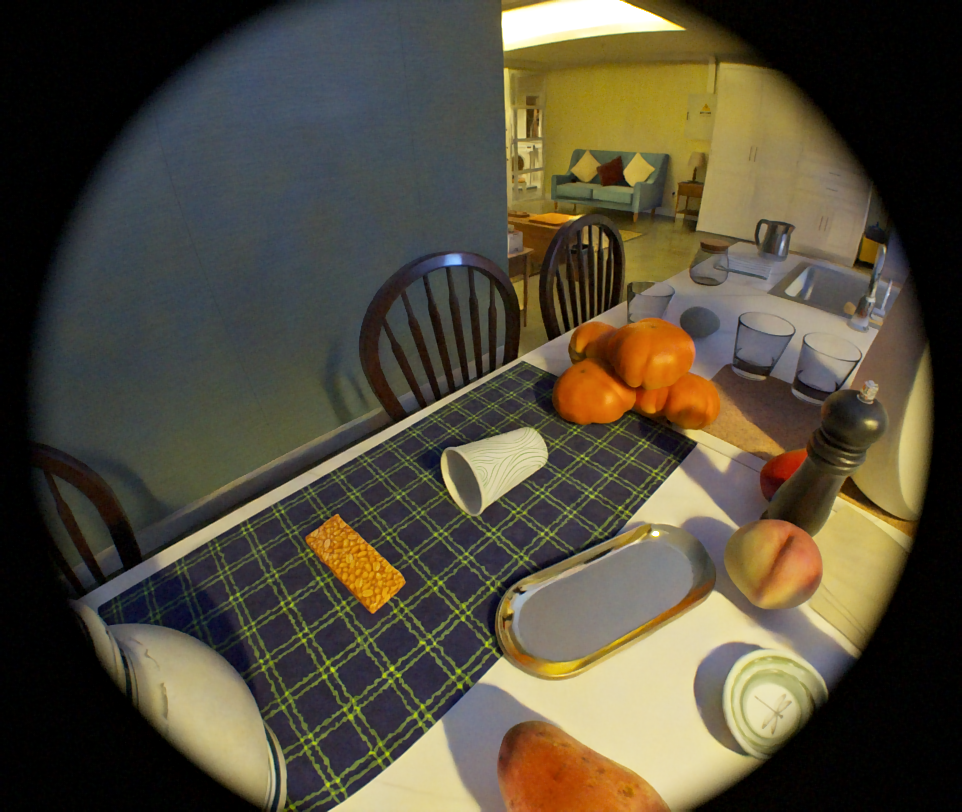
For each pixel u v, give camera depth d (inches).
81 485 21.65
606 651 12.36
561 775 7.61
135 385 48.76
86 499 48.80
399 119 57.79
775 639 12.21
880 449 14.15
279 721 11.05
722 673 11.61
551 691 11.78
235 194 47.87
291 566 15.72
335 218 58.33
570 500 17.78
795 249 172.80
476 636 13.22
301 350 63.69
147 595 14.52
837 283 42.43
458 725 11.13
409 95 56.98
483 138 69.21
